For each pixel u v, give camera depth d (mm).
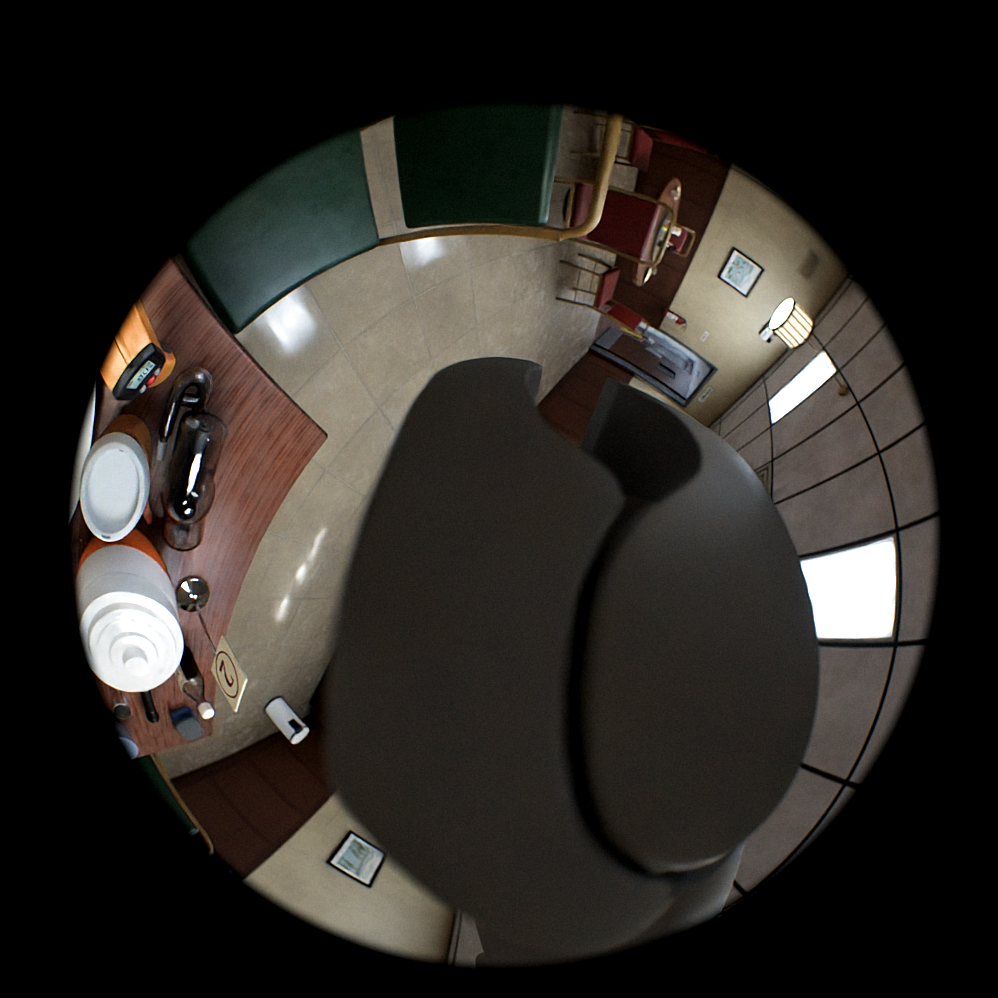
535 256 1084
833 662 326
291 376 608
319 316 525
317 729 2021
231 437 170
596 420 85
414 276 699
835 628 404
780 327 568
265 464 244
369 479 1468
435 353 1231
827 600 531
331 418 932
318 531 1267
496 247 830
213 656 219
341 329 653
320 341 614
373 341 835
